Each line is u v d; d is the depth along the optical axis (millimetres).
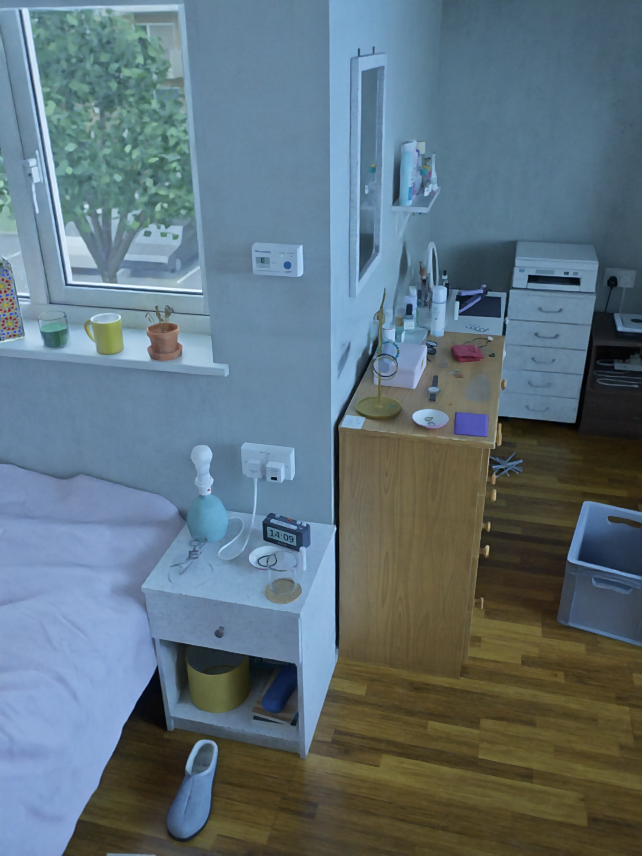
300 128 1727
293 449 2117
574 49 3415
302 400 2047
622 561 2824
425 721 2243
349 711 2279
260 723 2150
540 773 2082
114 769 2110
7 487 2348
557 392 3733
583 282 3490
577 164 3624
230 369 2059
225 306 1977
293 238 1848
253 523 2202
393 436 2039
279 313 1948
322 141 1727
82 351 2147
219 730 2187
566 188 3684
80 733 1762
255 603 1894
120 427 2242
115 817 1981
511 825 1948
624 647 2500
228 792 2042
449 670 2375
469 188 3795
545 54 3451
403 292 3207
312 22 1621
